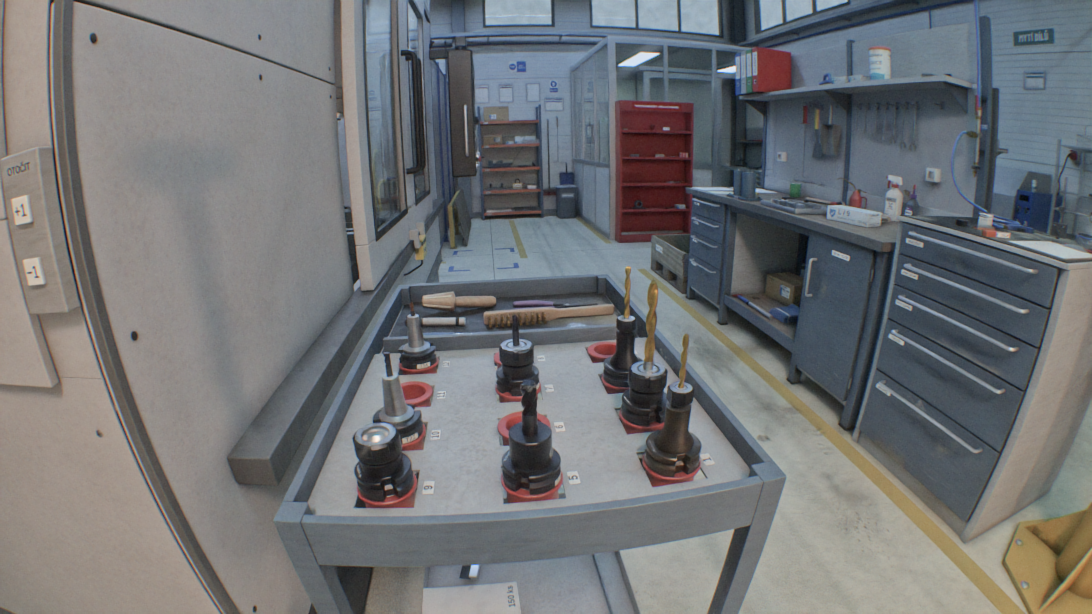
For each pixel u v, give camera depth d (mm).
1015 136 2867
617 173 5564
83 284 331
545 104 7667
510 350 659
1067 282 797
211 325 562
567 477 505
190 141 509
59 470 388
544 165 7982
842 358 1849
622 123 5476
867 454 1645
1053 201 2236
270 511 655
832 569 1142
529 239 6047
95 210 342
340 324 1047
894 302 1507
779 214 2266
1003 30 2701
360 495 461
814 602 1043
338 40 1815
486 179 7953
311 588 420
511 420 614
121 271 383
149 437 402
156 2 393
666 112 5482
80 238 320
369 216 1265
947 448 1213
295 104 867
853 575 1099
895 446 1473
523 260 4989
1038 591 770
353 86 1116
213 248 576
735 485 432
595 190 6503
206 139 548
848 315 1806
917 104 1849
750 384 2315
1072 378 927
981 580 917
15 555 427
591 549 432
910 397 1414
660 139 5576
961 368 1180
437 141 5401
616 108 5356
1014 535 1010
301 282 907
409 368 753
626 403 593
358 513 444
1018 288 957
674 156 5545
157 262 447
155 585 453
